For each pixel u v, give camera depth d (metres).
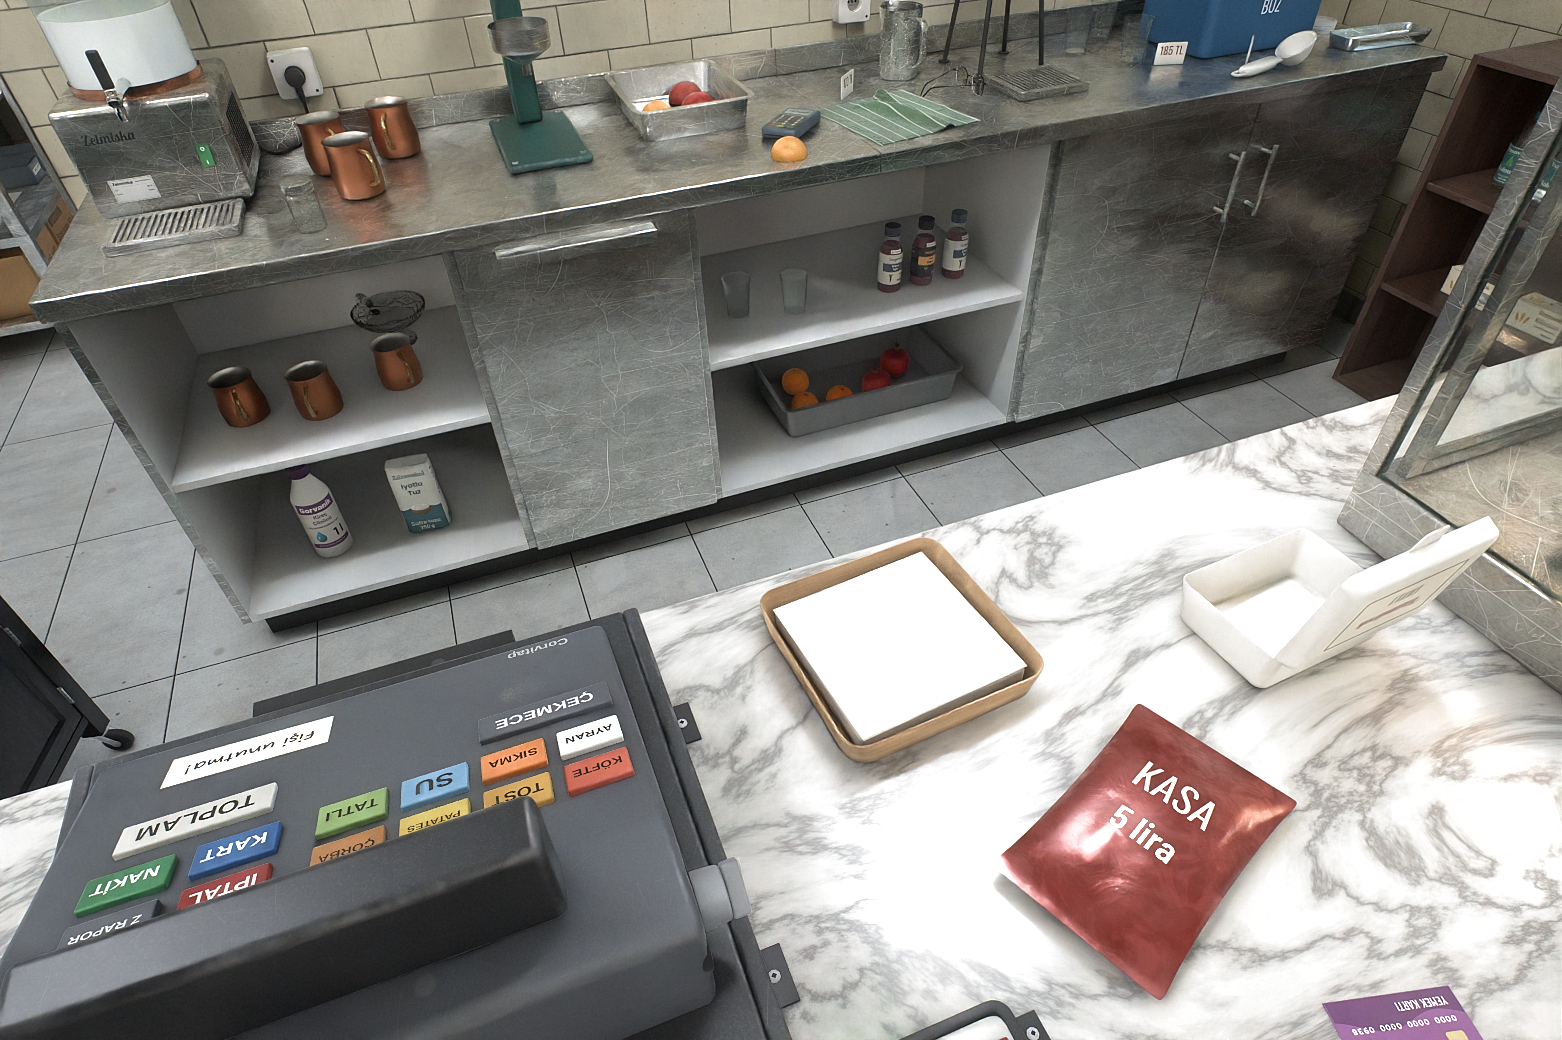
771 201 2.407
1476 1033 0.561
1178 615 0.829
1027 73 2.093
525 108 1.931
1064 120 1.898
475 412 1.908
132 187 1.622
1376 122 2.234
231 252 1.550
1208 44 2.162
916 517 2.332
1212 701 0.756
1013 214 2.168
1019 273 2.209
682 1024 0.485
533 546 2.145
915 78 2.155
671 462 2.112
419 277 2.204
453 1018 0.413
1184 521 0.924
